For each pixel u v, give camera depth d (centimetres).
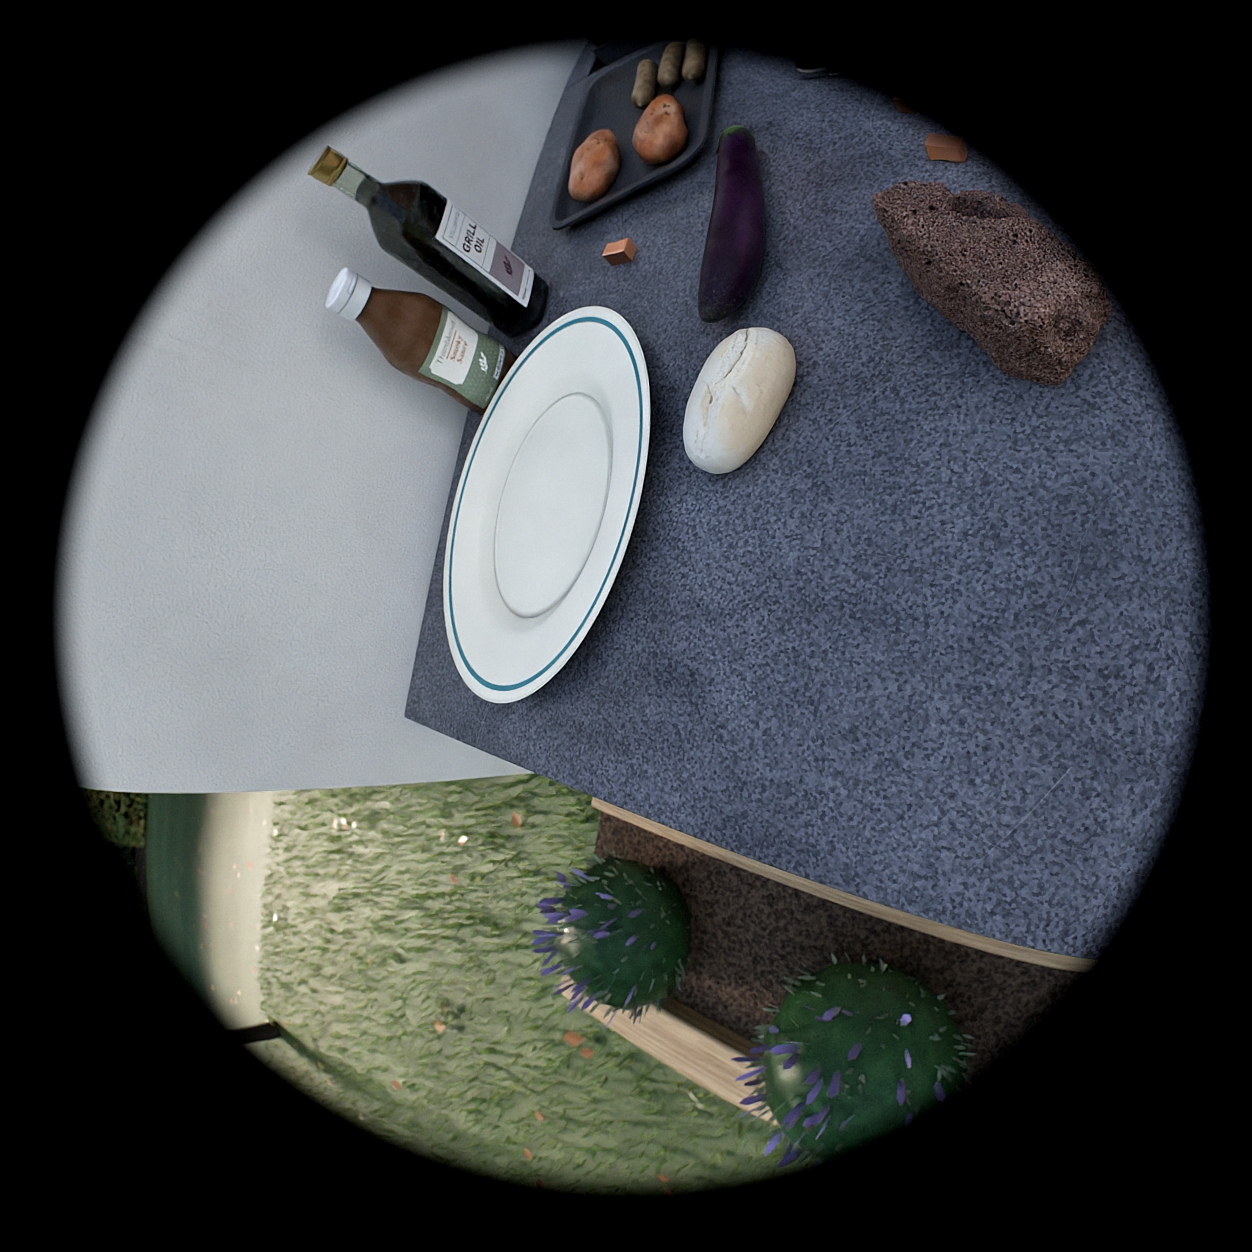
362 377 49.5
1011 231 21.4
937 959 64.6
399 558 54.9
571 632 39.4
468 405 52.3
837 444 31.6
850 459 30.9
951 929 61.1
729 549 35.0
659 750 35.6
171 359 35.7
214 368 38.7
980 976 60.8
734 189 34.9
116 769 34.8
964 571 26.1
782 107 38.8
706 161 43.1
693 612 35.8
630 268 46.5
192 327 36.6
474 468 51.8
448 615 49.6
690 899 89.1
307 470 46.3
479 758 65.6
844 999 55.6
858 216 33.0
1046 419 24.5
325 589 48.8
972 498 26.3
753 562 33.7
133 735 36.1
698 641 35.2
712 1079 75.4
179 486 37.9
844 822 27.6
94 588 33.2
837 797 28.0
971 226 22.6
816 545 31.3
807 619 30.9
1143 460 21.3
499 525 50.3
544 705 43.1
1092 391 23.1
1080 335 21.1
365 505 51.3
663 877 89.9
